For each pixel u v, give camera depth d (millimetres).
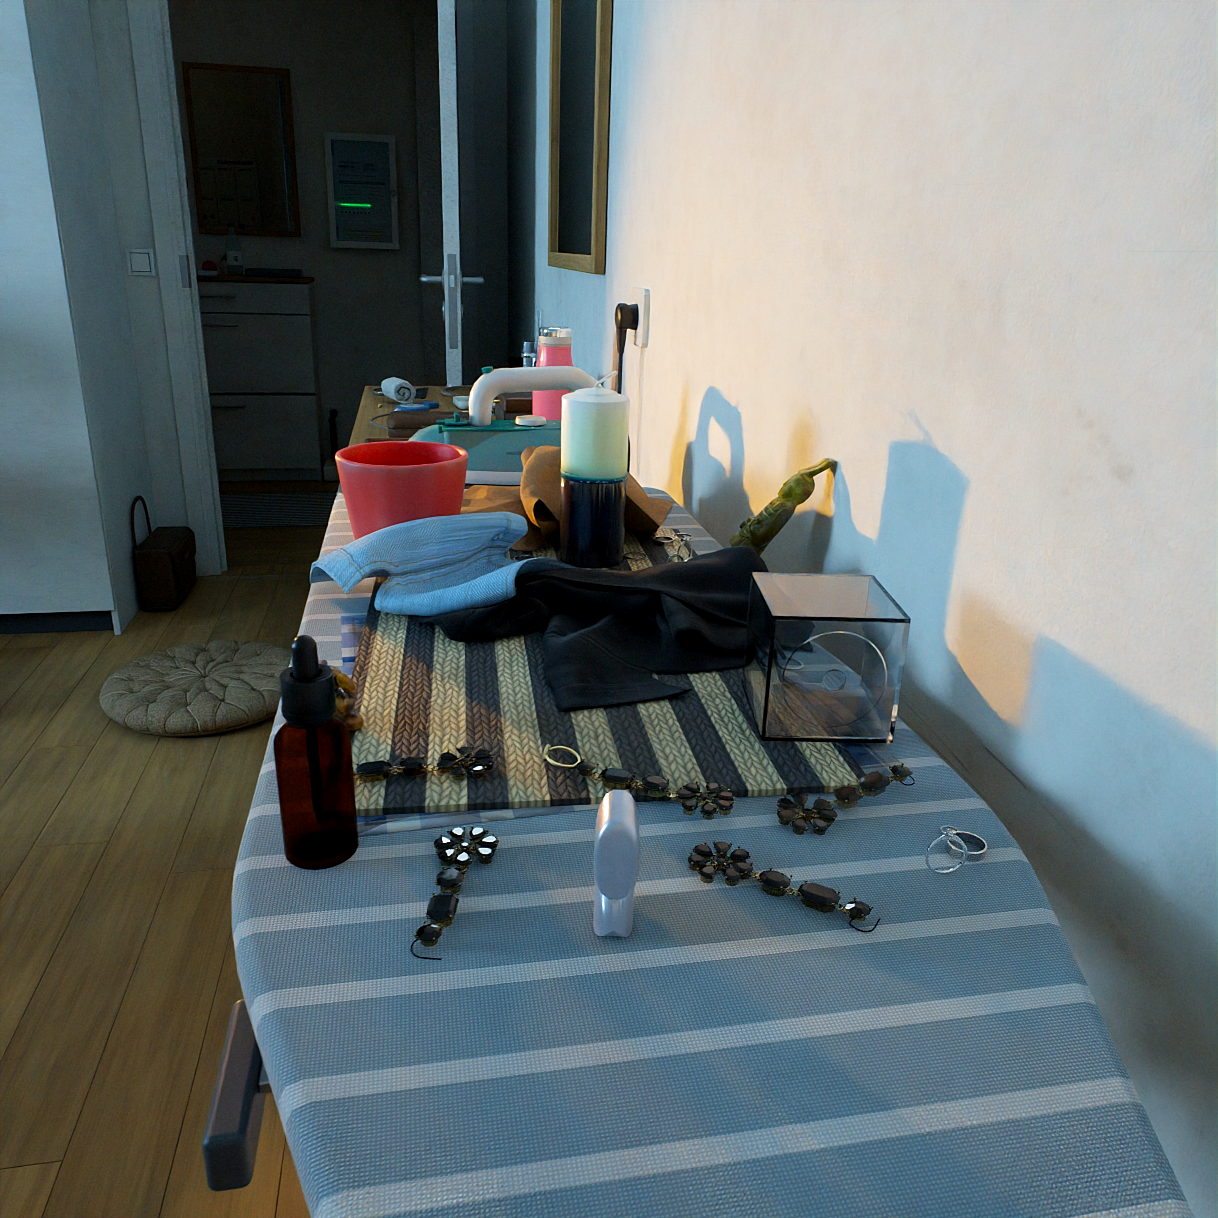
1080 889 520
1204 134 422
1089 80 491
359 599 772
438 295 4937
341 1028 352
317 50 4493
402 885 432
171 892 1815
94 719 2444
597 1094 329
